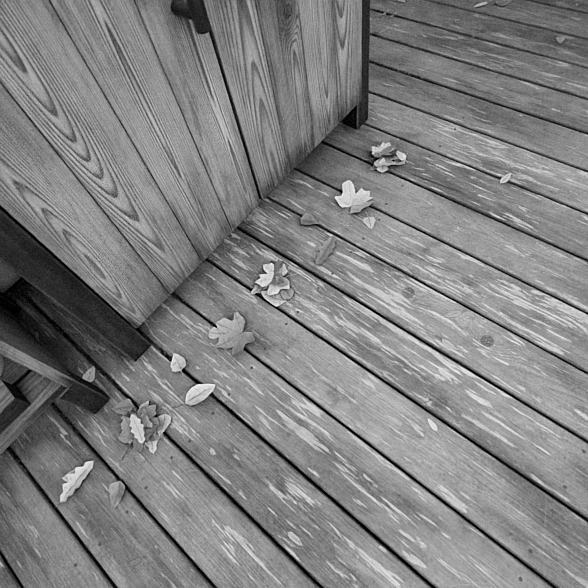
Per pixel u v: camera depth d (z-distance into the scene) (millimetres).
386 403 845
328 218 1085
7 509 864
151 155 697
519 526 716
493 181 1058
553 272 920
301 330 949
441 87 1247
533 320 877
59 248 655
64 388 820
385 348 899
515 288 917
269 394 892
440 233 1011
